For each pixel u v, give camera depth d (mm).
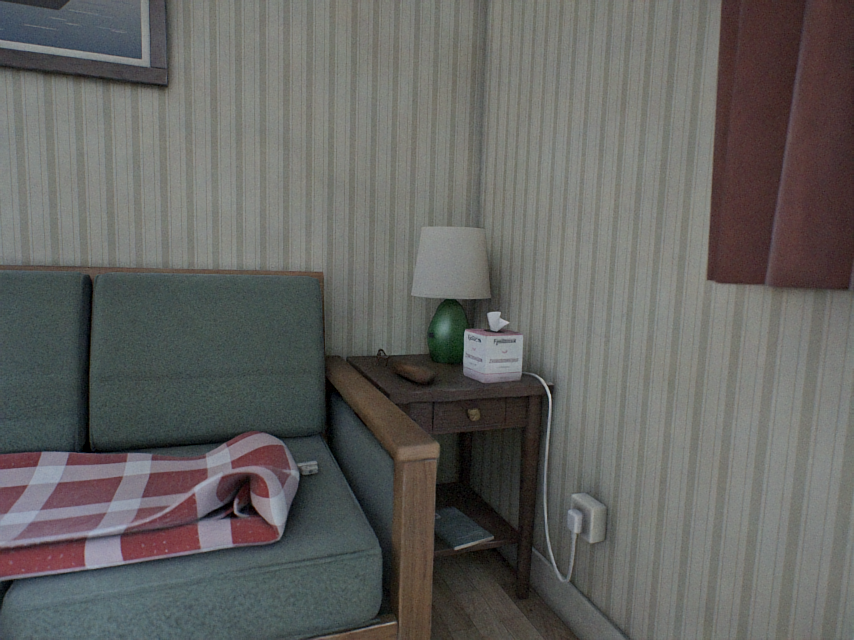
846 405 769
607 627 1239
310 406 1439
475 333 1421
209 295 1399
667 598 1086
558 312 1429
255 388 1394
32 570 782
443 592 1512
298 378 1432
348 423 1399
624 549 1201
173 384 1329
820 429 803
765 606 888
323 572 890
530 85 1547
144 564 845
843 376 772
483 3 1788
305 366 1440
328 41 1637
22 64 1368
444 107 1784
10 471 1051
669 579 1080
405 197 1775
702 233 997
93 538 825
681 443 1048
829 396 791
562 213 1407
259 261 1644
